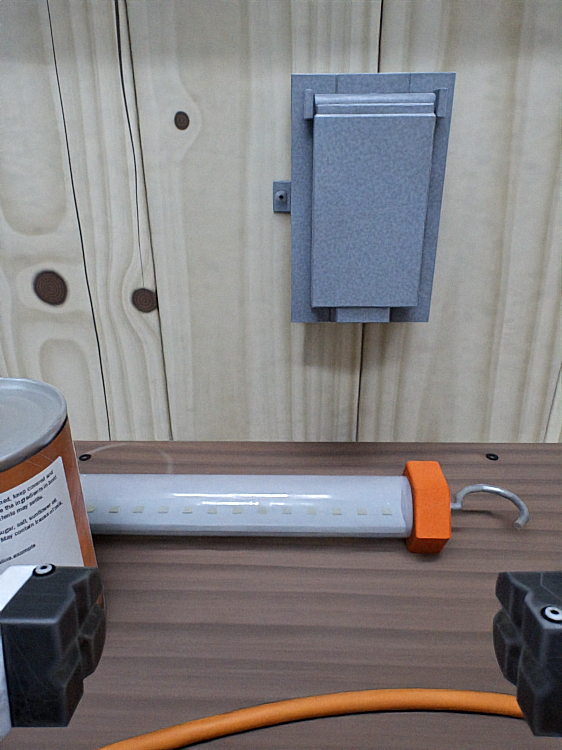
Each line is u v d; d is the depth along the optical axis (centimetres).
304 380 37.0
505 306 34.5
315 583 26.8
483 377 36.6
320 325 35.3
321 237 26.0
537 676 7.9
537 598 8.1
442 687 21.8
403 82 24.5
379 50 29.1
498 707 20.5
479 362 36.2
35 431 19.9
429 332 35.4
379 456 37.0
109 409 38.3
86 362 36.8
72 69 29.5
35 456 18.7
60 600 8.1
